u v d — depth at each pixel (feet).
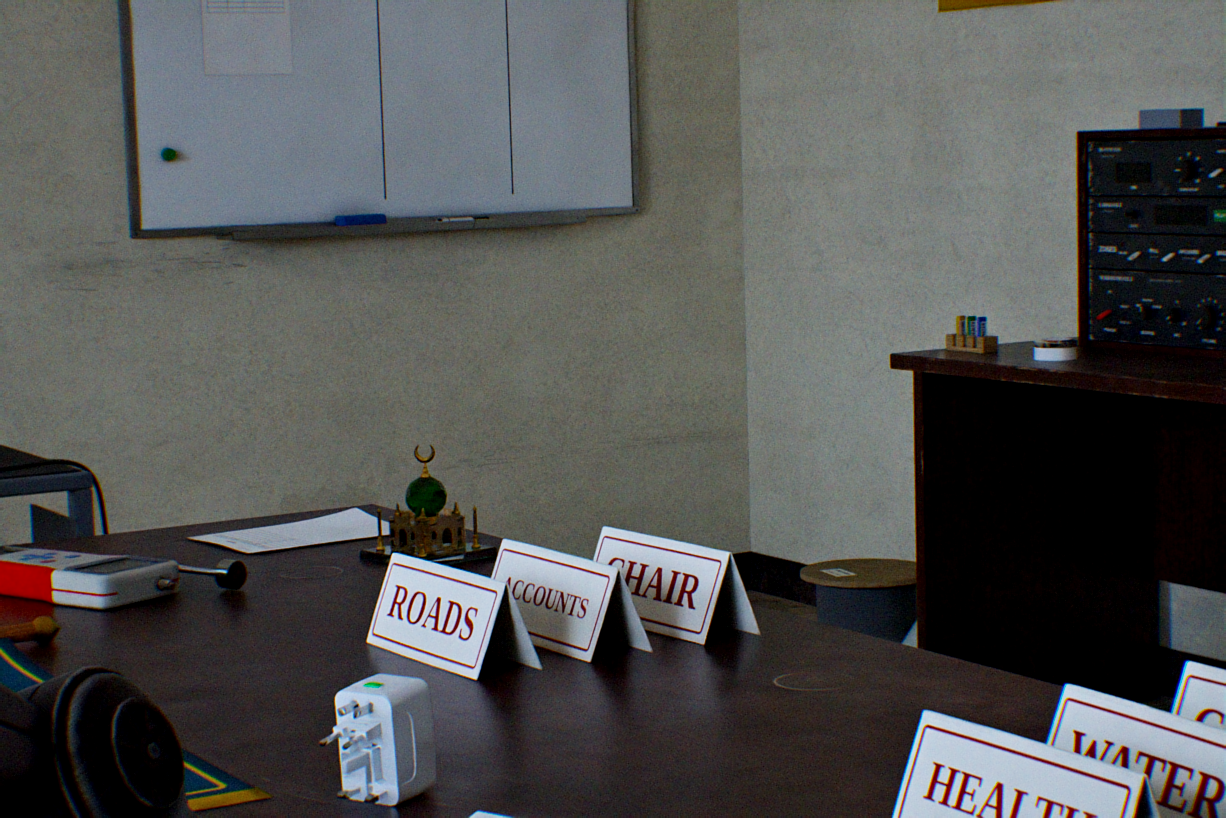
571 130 19.218
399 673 6.364
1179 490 15.810
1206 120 15.569
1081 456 15.692
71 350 17.341
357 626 7.001
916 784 4.724
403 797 5.090
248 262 17.976
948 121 17.794
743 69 20.009
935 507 15.109
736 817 4.931
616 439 19.745
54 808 1.860
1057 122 16.782
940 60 17.813
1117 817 4.265
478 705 5.977
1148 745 4.693
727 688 6.079
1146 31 15.964
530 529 19.404
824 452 19.489
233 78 17.731
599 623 6.434
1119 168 14.654
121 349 17.531
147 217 17.485
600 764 5.380
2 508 17.181
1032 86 16.972
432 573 6.573
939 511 15.128
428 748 5.145
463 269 18.897
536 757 5.457
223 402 17.969
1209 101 15.532
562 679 6.236
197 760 5.509
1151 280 14.506
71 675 1.914
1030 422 15.446
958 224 17.797
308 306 18.253
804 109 19.323
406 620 6.611
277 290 18.113
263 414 18.141
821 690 6.027
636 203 19.568
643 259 19.731
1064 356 14.202
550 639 6.600
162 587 7.480
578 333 19.477
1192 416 15.651
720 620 6.844
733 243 20.168
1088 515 15.766
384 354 18.611
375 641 6.721
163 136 17.495
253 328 18.041
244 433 18.075
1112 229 14.757
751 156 20.017
